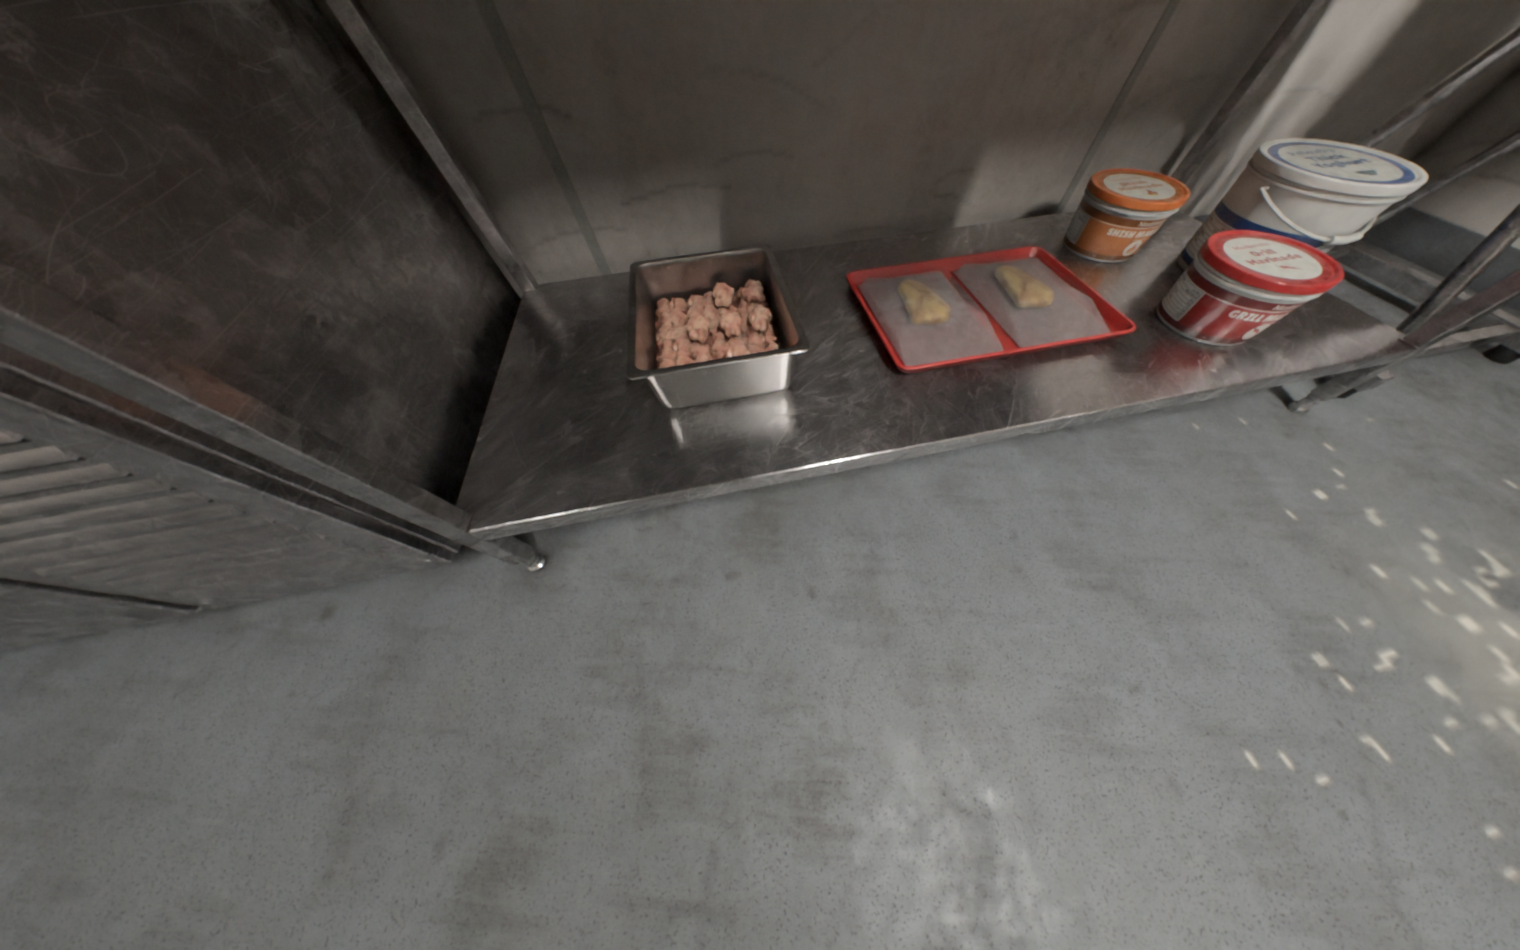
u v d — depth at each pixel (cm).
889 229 90.3
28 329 19.8
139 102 29.6
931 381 60.2
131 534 33.9
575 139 64.9
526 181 68.3
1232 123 85.5
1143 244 75.9
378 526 42.8
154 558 37.6
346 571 47.9
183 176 31.5
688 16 55.8
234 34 37.2
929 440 53.6
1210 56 73.5
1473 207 96.7
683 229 80.8
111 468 27.3
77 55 26.7
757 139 70.3
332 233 43.8
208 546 37.1
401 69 51.6
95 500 29.2
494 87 57.7
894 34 62.0
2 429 23.3
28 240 23.4
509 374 64.1
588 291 78.0
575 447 54.7
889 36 62.1
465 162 64.3
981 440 55.8
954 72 67.8
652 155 69.0
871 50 63.1
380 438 44.9
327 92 46.4
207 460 30.0
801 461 52.2
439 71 55.2
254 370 34.0
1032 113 75.8
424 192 60.2
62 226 24.8
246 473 32.3
